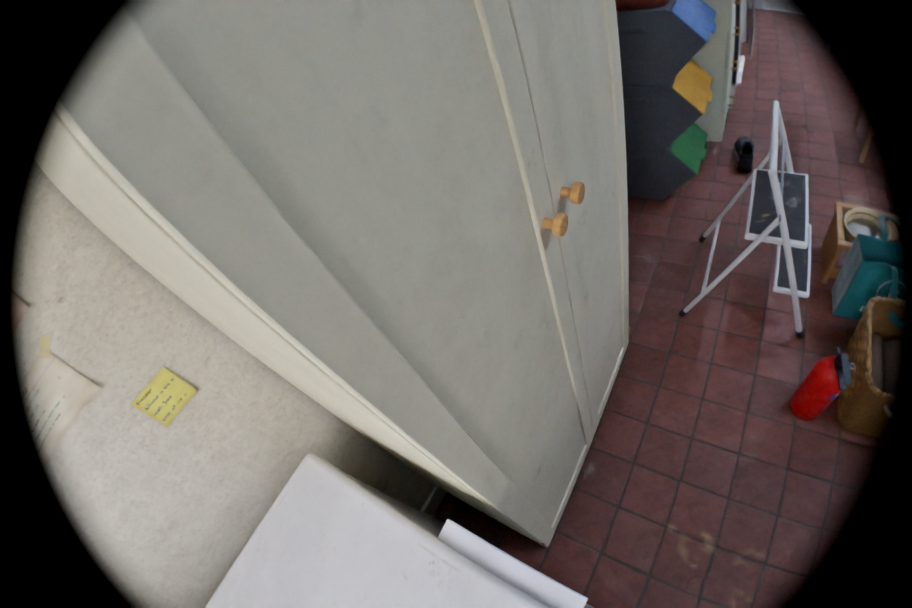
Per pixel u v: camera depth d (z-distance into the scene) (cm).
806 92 218.6
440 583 54.4
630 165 194.6
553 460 96.9
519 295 58.0
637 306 168.4
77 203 37.7
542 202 55.8
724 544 106.4
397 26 28.7
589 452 138.3
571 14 52.7
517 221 52.2
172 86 17.3
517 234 53.1
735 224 177.1
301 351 29.0
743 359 138.8
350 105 27.2
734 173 196.8
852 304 125.9
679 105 158.5
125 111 15.9
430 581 55.0
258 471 77.6
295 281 26.0
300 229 26.2
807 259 129.0
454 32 34.1
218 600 61.8
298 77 23.4
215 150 19.9
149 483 59.1
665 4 136.1
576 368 92.1
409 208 34.6
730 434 125.2
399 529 61.4
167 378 59.2
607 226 90.4
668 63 147.1
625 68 158.0
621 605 106.4
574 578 115.2
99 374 50.7
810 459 110.6
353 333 31.4
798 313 127.0
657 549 112.6
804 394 111.7
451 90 35.6
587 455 138.0
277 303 25.2
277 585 61.0
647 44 145.6
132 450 56.2
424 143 34.3
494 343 54.6
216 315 43.4
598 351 111.3
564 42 52.6
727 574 101.2
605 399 135.5
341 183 28.1
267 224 23.5
